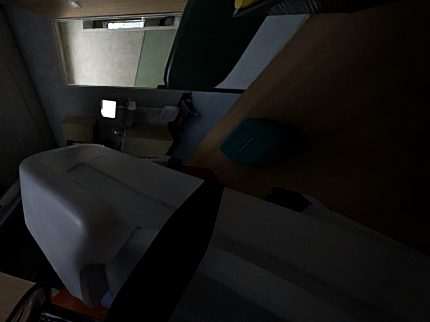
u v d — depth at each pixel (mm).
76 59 3177
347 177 114
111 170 75
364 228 57
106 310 918
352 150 114
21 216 2765
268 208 54
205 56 471
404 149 93
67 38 2895
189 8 398
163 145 2204
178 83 538
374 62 111
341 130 121
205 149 306
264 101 193
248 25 411
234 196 60
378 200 99
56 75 2231
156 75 3111
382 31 109
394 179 95
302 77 155
